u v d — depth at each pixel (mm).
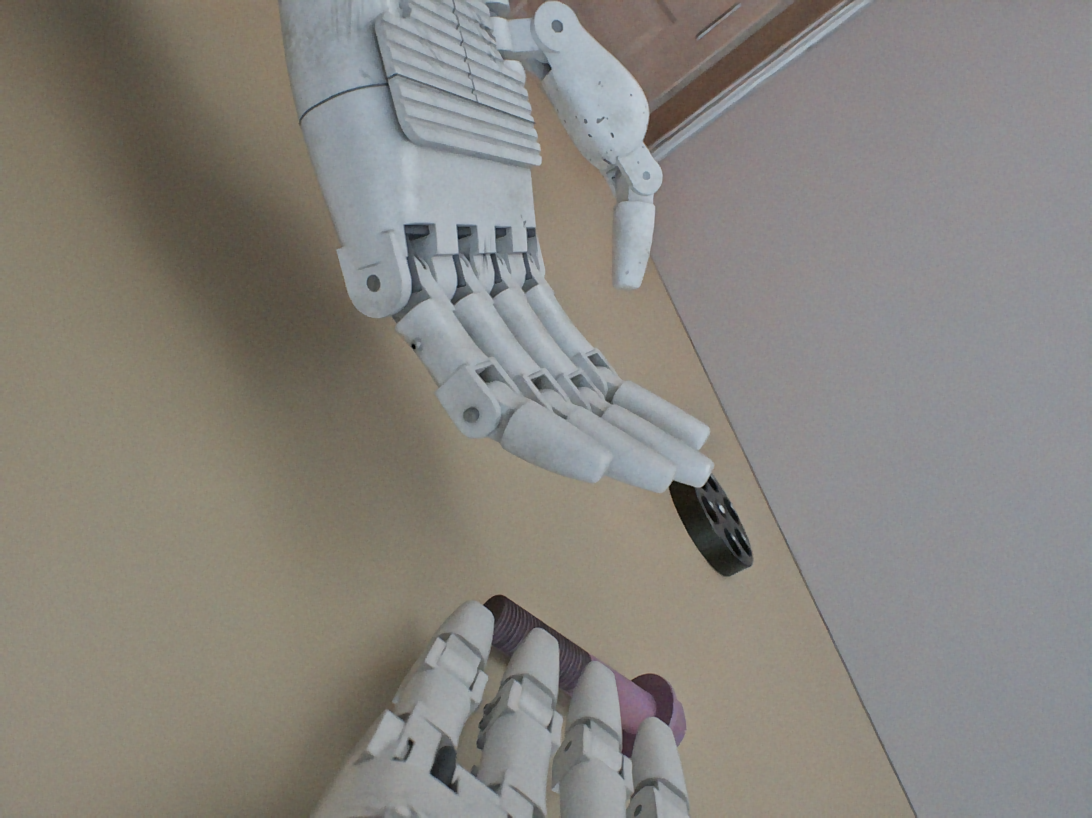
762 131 907
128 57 210
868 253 747
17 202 151
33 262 146
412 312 162
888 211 753
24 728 103
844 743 473
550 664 175
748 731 340
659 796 156
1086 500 549
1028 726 515
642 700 223
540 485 291
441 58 170
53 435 130
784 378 747
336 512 182
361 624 169
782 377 748
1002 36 756
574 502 311
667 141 977
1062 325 609
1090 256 617
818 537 659
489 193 190
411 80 157
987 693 537
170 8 245
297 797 133
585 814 133
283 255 223
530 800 121
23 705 105
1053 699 513
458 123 172
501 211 197
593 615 270
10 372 130
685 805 163
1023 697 524
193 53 242
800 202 826
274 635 147
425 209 164
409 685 136
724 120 956
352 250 162
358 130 154
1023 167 685
